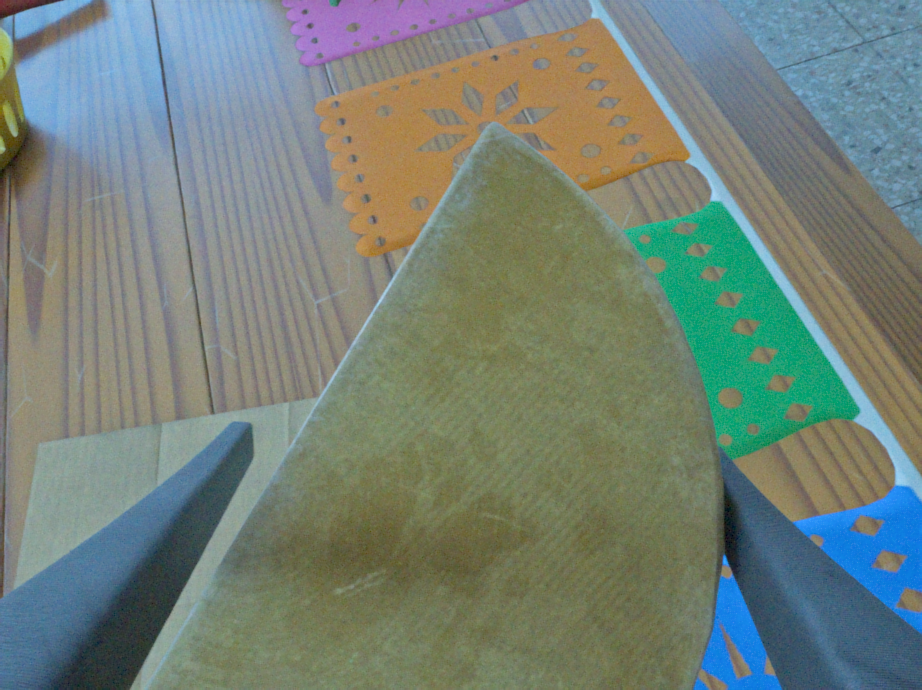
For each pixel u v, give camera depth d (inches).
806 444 15.54
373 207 20.13
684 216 18.81
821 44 62.58
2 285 20.24
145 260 20.11
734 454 15.59
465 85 22.14
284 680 4.25
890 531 14.47
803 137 34.60
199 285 19.47
